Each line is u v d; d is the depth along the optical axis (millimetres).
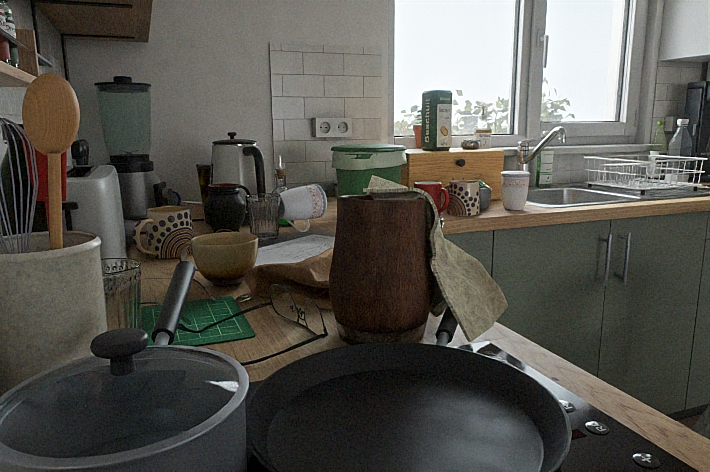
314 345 664
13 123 512
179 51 1750
